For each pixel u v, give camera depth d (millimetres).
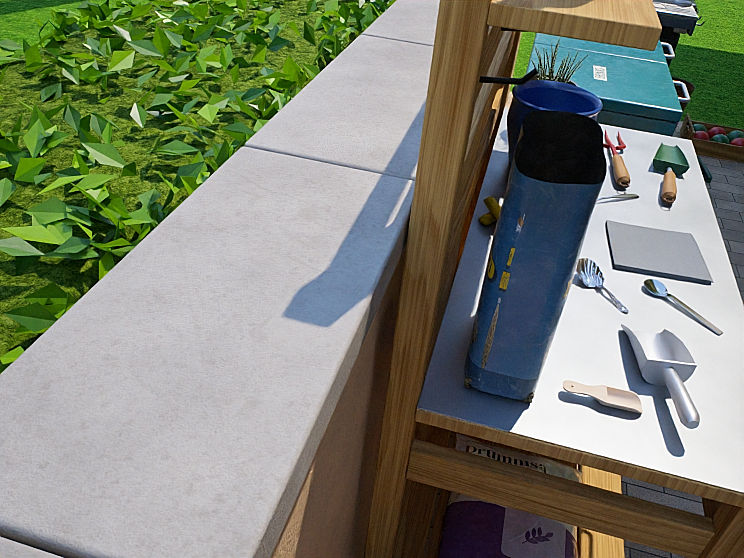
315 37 1767
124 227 964
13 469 381
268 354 475
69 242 846
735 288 1024
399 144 783
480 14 512
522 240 660
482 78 707
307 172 706
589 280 1006
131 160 1123
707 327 938
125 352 465
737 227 2960
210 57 1447
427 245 647
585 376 835
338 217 637
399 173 723
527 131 776
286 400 441
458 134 573
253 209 636
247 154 729
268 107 1292
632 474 734
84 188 937
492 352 749
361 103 877
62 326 481
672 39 2716
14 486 372
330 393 462
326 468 623
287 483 394
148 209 983
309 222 625
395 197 678
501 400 789
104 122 1167
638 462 730
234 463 397
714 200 3158
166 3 1830
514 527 1166
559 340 888
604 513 815
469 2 509
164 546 351
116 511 365
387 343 869
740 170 3464
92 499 370
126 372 450
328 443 603
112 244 859
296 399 443
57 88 1316
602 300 970
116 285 525
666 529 802
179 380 448
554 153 789
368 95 902
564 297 694
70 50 1532
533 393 779
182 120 1194
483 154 1233
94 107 1286
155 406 428
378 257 587
